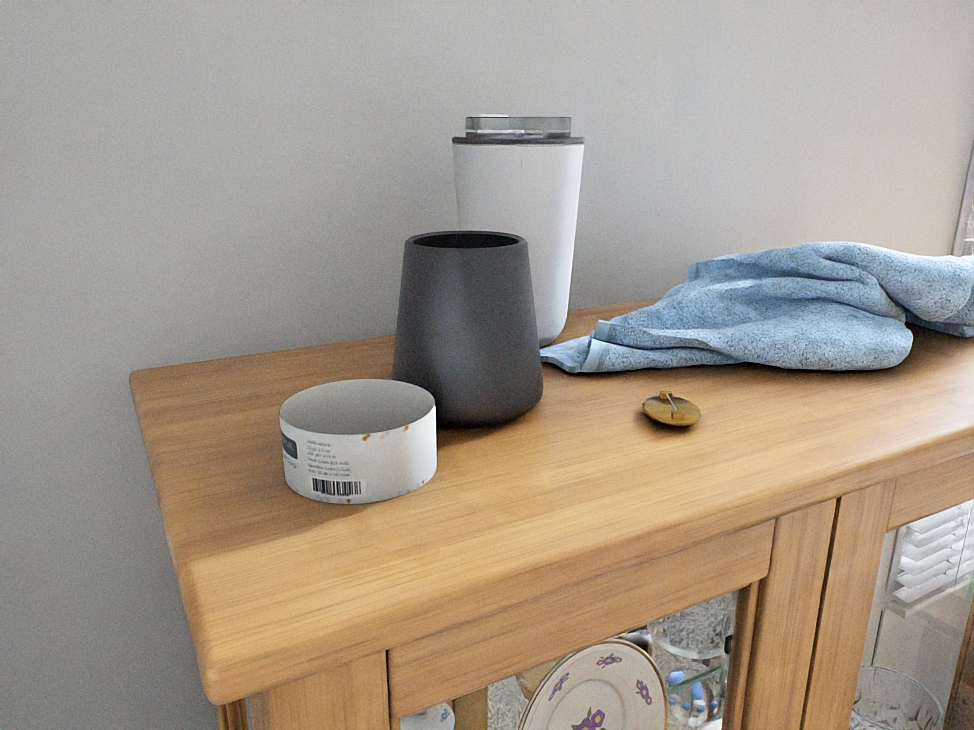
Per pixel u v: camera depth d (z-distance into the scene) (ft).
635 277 2.234
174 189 1.538
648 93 2.074
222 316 1.656
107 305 1.534
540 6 1.839
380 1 1.643
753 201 2.399
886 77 2.559
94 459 1.603
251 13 1.521
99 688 1.747
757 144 2.338
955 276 1.571
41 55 1.367
